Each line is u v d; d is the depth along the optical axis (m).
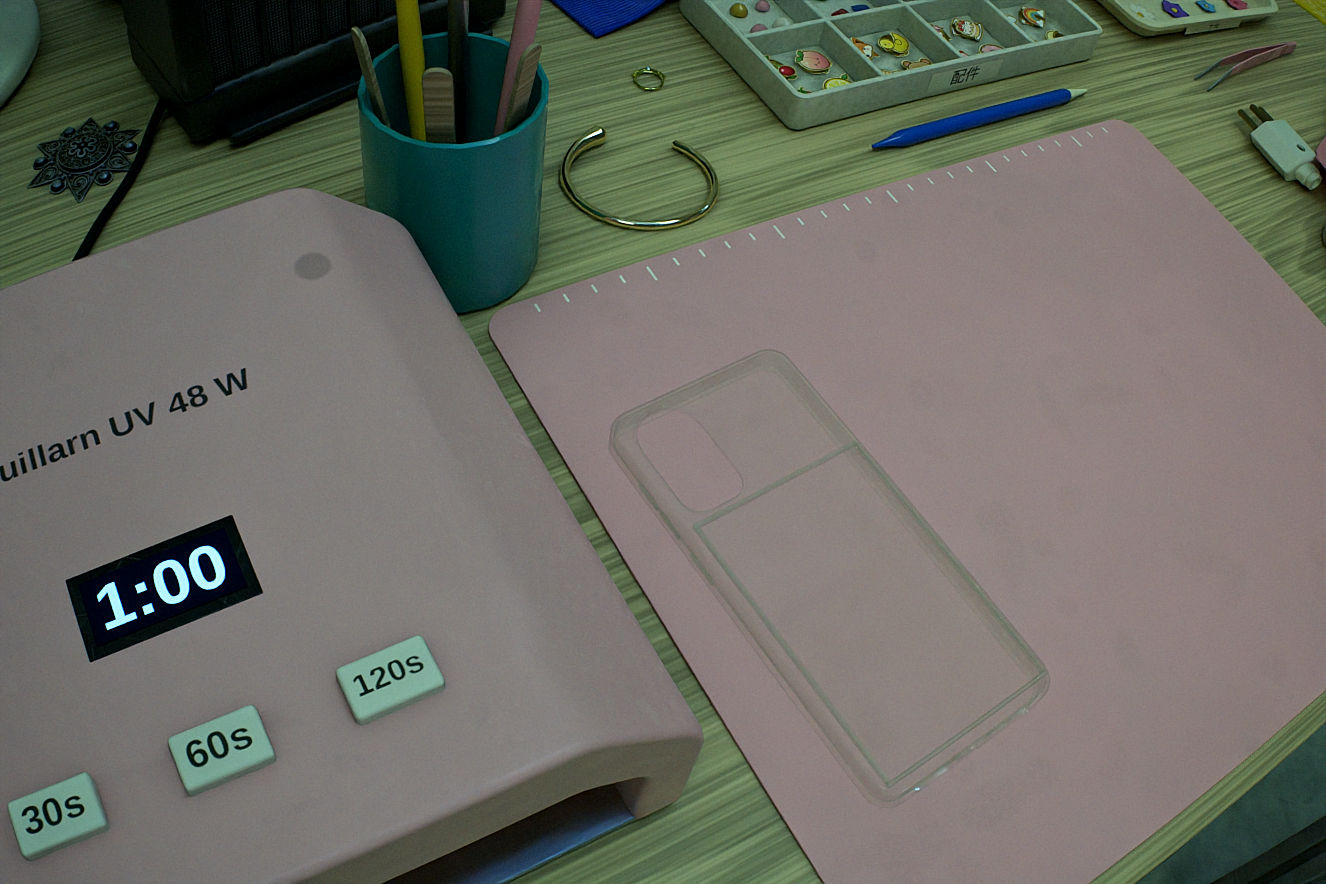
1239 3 0.689
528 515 0.311
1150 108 0.599
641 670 0.297
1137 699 0.389
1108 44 0.631
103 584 0.265
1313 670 0.403
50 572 0.265
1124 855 0.355
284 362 0.311
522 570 0.290
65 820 0.228
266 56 0.477
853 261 0.492
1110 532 0.429
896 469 0.433
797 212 0.505
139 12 0.461
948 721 0.377
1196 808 0.368
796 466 0.428
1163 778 0.372
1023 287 0.498
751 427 0.435
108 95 0.504
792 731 0.369
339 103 0.515
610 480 0.414
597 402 0.433
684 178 0.511
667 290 0.469
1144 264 0.519
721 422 0.435
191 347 0.310
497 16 0.551
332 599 0.273
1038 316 0.489
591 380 0.439
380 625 0.271
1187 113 0.603
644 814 0.339
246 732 0.247
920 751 0.369
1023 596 0.408
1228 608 0.415
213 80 0.464
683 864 0.341
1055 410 0.460
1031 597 0.408
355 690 0.257
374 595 0.275
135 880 0.227
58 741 0.242
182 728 0.249
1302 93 0.644
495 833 0.333
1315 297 0.530
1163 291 0.511
